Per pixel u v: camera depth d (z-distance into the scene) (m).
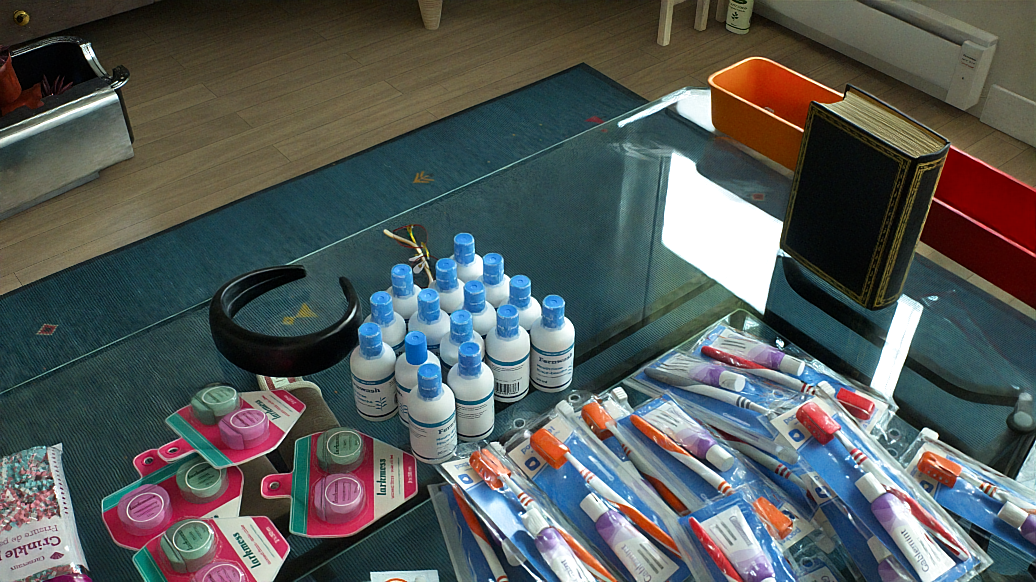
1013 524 0.886
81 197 1.998
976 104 2.238
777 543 0.851
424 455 0.943
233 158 2.104
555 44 2.486
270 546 0.877
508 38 2.507
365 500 0.917
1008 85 2.160
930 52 2.218
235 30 2.532
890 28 2.272
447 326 0.990
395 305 1.010
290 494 0.922
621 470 0.922
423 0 2.482
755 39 2.515
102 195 2.004
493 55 2.441
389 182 2.023
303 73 2.371
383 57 2.431
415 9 2.624
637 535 0.856
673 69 2.397
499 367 0.978
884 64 2.383
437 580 0.855
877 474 0.847
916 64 2.258
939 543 0.822
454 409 0.926
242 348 1.012
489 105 2.245
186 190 2.018
